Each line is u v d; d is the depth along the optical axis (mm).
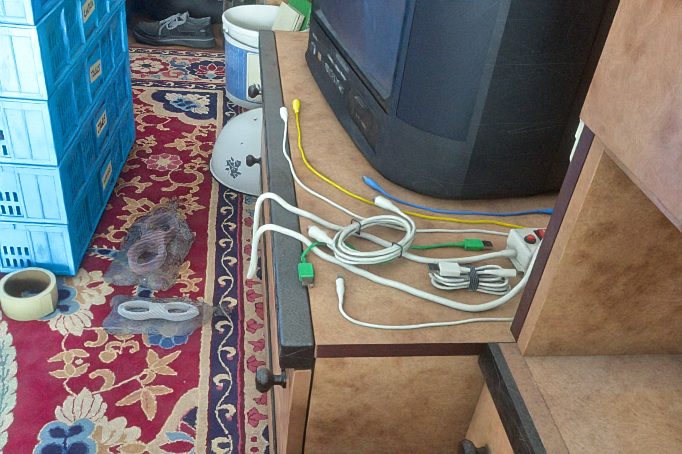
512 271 689
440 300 672
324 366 626
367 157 897
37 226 1218
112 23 1492
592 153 510
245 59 1944
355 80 945
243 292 1327
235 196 1619
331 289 675
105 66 1453
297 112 1004
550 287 576
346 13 964
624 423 571
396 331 634
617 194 523
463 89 744
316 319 635
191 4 2598
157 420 1049
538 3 695
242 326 1247
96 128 1386
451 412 695
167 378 1122
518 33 709
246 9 2084
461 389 674
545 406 576
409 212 808
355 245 743
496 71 730
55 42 1121
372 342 618
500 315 671
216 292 1318
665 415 584
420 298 679
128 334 1196
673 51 388
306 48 1259
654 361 641
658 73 402
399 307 664
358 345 615
